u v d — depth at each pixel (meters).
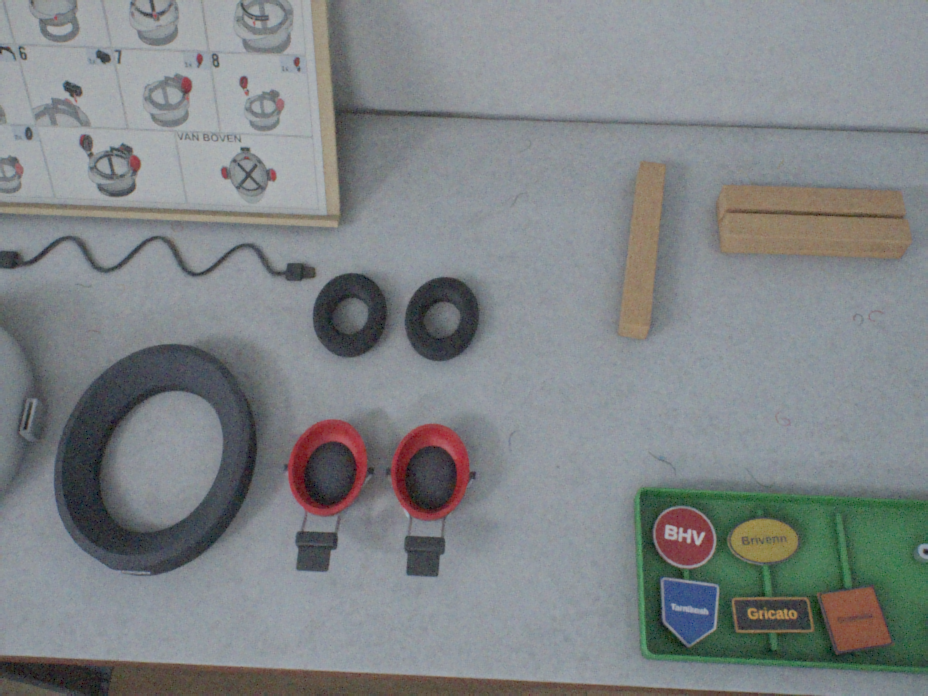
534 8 0.980
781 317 0.985
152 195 1.027
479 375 0.952
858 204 1.013
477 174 1.075
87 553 0.828
